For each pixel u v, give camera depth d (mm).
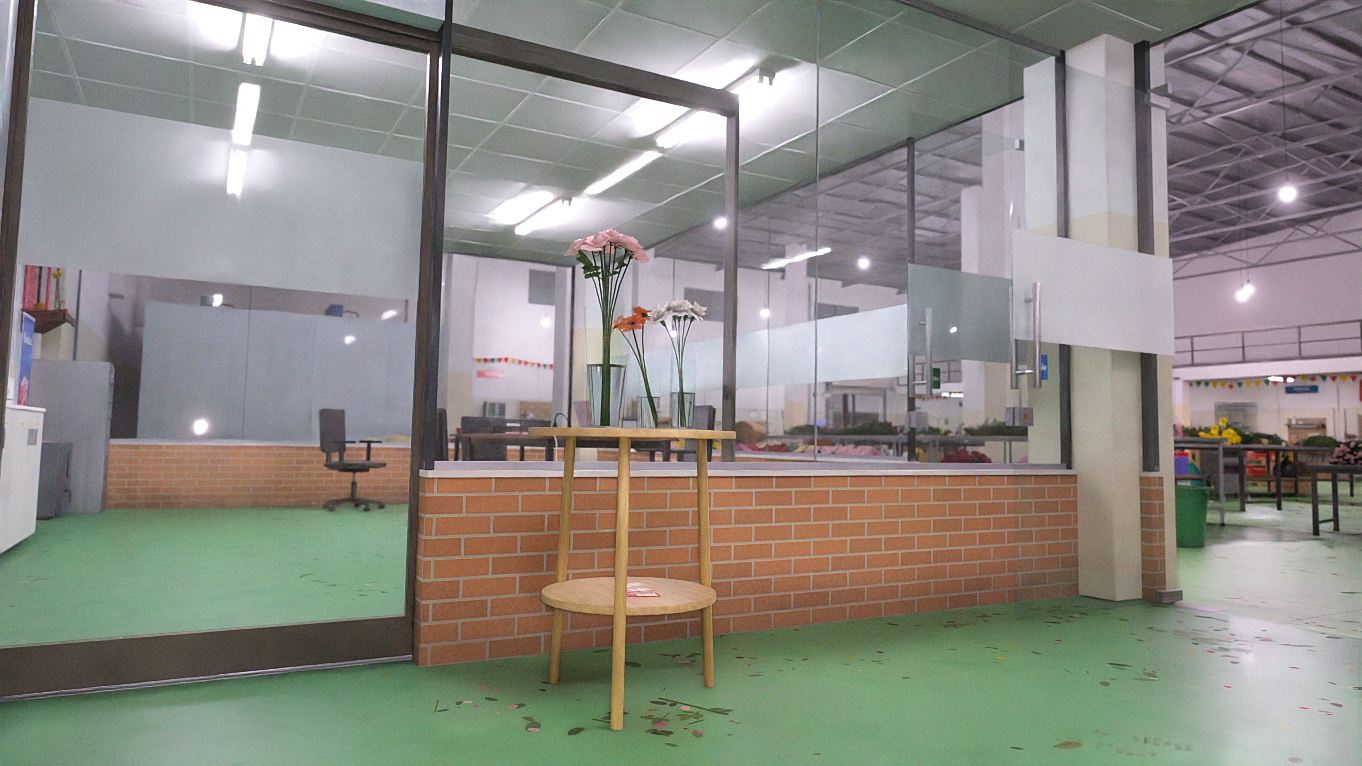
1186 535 6453
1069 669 2867
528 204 7712
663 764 1963
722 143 6045
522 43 3143
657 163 6509
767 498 3425
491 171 6781
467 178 6977
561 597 2357
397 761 1952
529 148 6224
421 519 2821
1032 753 2077
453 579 2810
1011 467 4166
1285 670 2906
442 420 5115
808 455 6637
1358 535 7674
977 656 3021
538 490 2968
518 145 6164
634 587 2537
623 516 2251
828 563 3553
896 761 2008
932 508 3852
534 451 10001
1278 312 30020
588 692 2508
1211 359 31928
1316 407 25378
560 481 3008
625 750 2047
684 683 2619
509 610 2894
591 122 5689
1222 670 2891
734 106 3581
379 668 2724
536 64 3165
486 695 2461
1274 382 23681
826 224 28565
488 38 3081
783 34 4410
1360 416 21974
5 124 2349
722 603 3297
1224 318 31599
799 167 6542
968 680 2710
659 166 6580
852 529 3624
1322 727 2313
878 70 4815
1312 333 29065
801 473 3498
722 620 3293
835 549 3575
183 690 2456
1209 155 23454
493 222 8396
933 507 3855
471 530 2848
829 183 24883
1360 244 27990
